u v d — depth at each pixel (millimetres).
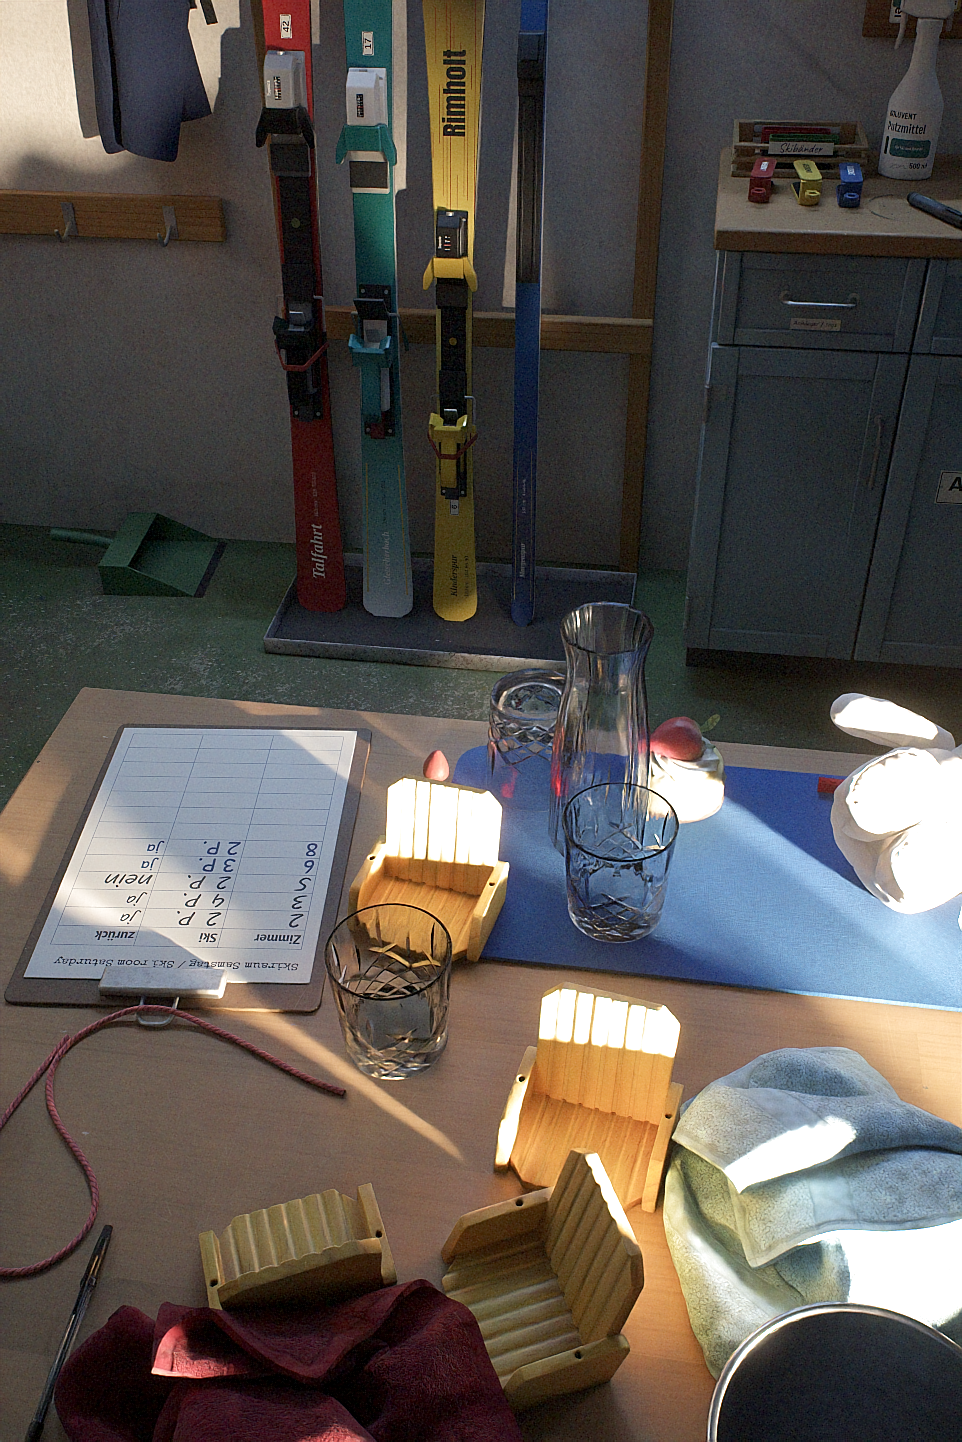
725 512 2263
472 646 2584
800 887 1026
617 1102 862
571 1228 760
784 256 1976
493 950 981
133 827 1092
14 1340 763
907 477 2164
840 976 957
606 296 2468
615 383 2571
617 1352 720
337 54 2279
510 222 2411
